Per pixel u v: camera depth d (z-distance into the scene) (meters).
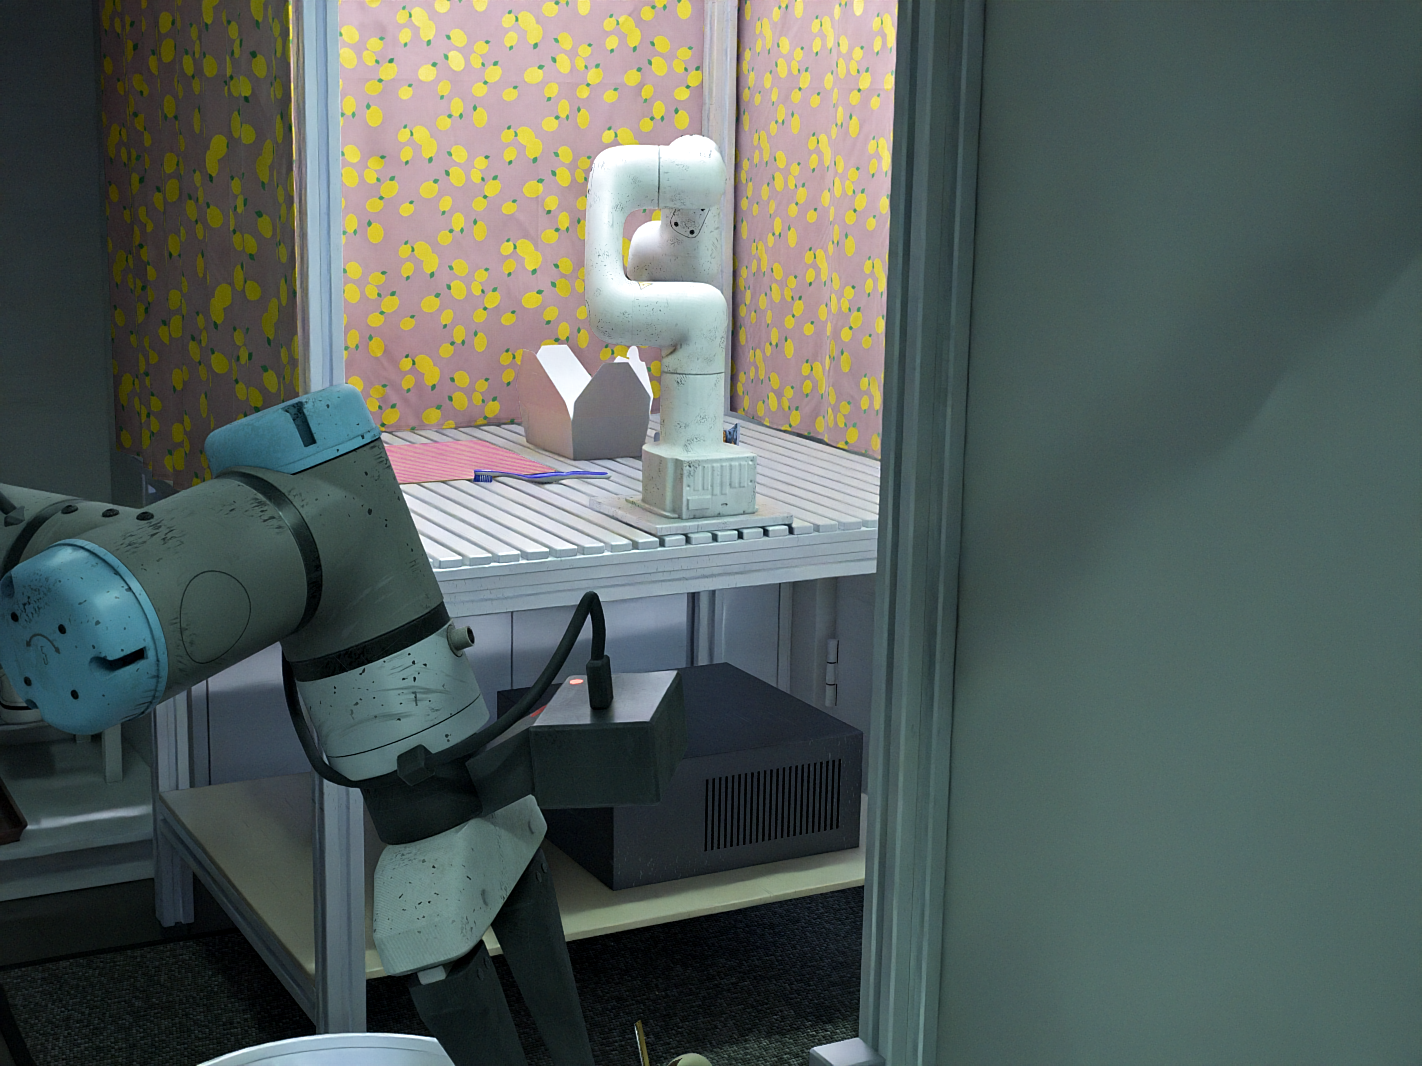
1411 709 0.761
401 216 3.204
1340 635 0.789
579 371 3.225
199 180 2.566
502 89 3.255
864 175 3.093
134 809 3.471
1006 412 0.966
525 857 0.822
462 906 0.749
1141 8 0.861
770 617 3.853
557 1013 0.850
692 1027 2.909
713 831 2.838
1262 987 0.843
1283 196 0.797
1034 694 0.964
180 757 3.136
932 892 1.039
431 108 3.196
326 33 2.220
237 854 2.886
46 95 3.603
